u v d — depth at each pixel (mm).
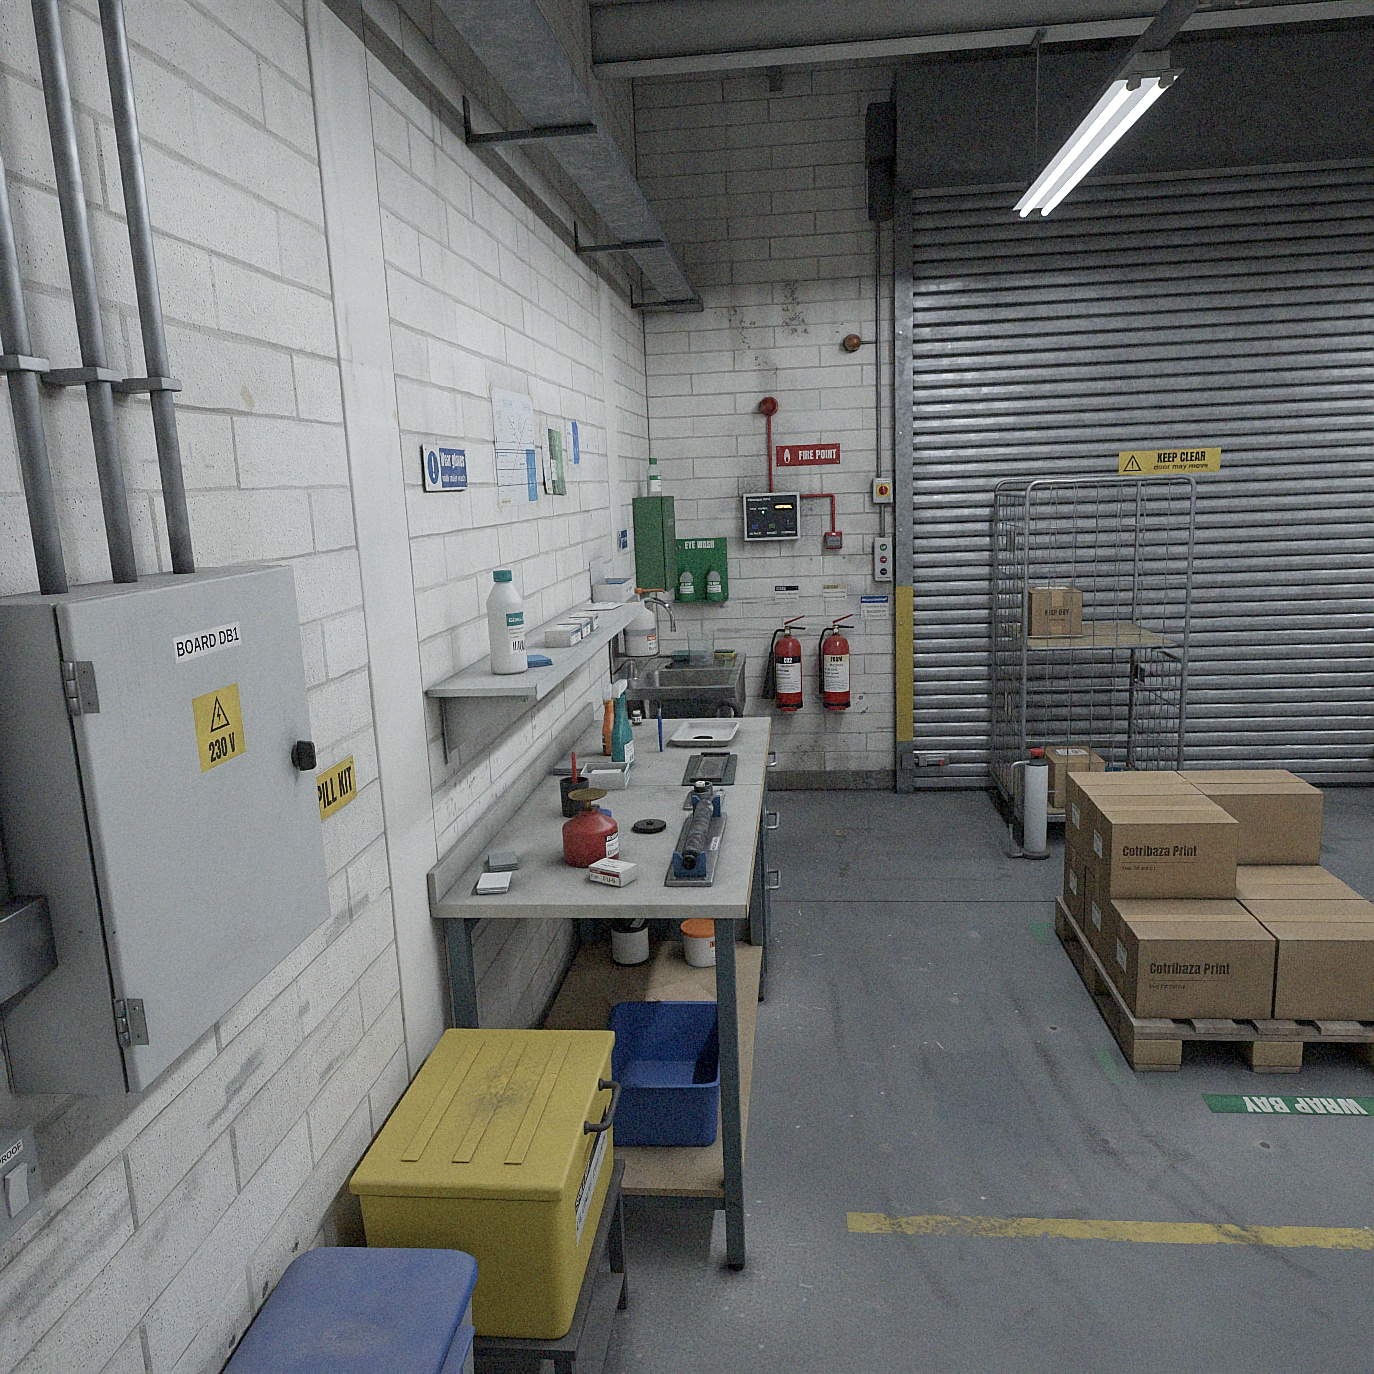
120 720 1073
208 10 1527
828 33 4310
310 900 1473
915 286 5514
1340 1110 2934
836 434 5754
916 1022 3500
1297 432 5474
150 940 1114
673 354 5761
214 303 1531
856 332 5644
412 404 2299
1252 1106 2969
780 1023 3530
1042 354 5516
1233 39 5208
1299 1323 2221
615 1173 2252
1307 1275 2350
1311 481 5502
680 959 3561
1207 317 5401
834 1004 3642
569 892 2355
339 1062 1880
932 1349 2194
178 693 1173
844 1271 2419
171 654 1162
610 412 4672
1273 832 3641
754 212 5582
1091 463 5592
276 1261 1646
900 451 5654
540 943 3293
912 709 5910
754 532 5821
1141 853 3393
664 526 5254
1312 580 5592
